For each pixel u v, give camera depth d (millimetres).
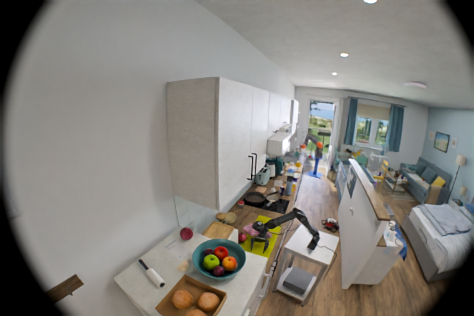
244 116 976
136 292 458
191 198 900
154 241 816
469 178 1541
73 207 403
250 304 605
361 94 4552
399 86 2363
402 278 1206
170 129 851
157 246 762
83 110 431
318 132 6967
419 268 1213
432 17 388
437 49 652
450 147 2404
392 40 904
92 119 473
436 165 2963
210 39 1056
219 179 800
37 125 267
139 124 693
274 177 2577
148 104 722
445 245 925
